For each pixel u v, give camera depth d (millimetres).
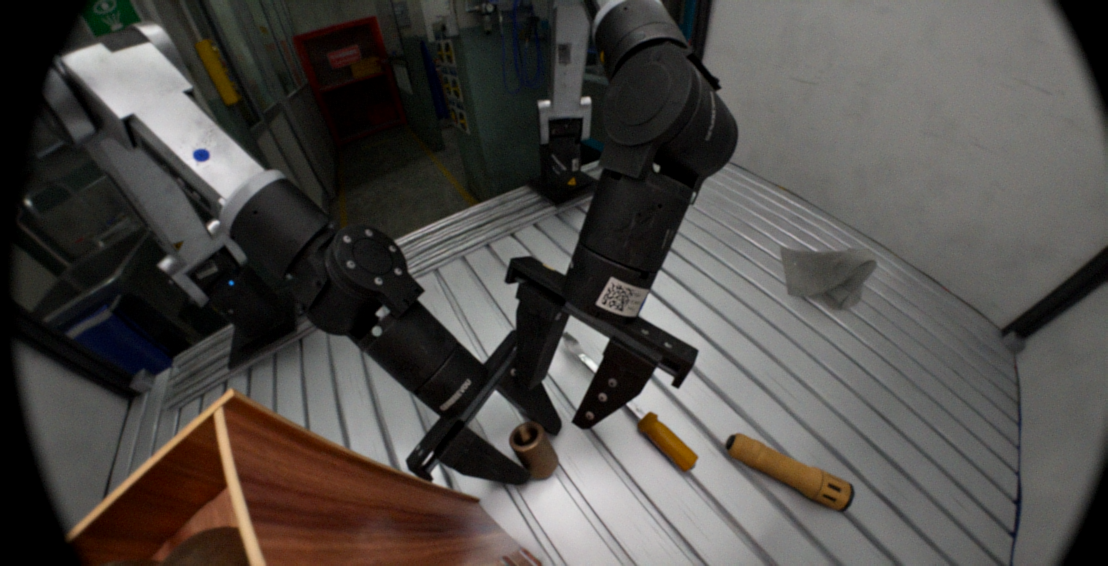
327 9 2784
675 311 416
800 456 265
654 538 229
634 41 147
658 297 435
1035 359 254
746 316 399
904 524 195
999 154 271
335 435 289
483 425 307
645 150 142
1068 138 181
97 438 201
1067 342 207
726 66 626
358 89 3695
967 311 377
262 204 140
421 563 83
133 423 254
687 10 1553
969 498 191
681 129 135
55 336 176
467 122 1652
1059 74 161
